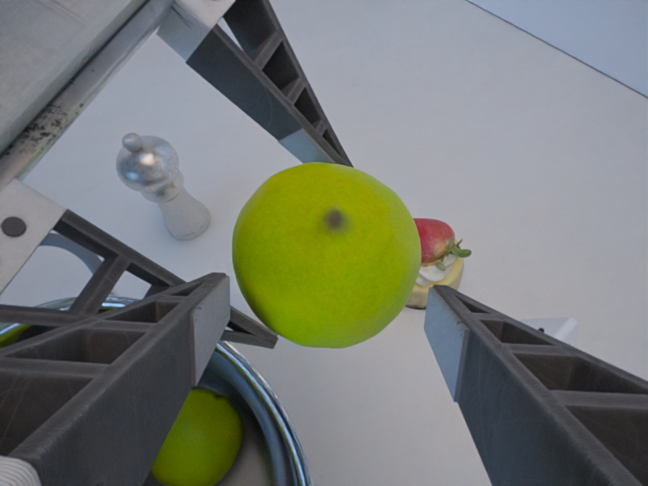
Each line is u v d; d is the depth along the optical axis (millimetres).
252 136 510
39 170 527
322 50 585
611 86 481
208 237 438
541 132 457
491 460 65
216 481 286
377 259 115
